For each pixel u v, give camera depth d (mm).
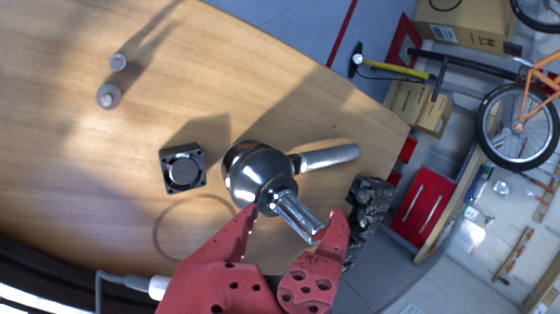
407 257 1259
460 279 1179
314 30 1199
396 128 326
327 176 275
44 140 104
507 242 1168
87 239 143
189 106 154
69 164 119
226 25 144
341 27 1287
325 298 71
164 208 174
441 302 888
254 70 170
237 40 153
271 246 273
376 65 1318
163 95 141
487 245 1276
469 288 1092
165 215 177
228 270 82
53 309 101
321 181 273
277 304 70
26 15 72
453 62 1406
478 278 1267
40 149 104
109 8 99
